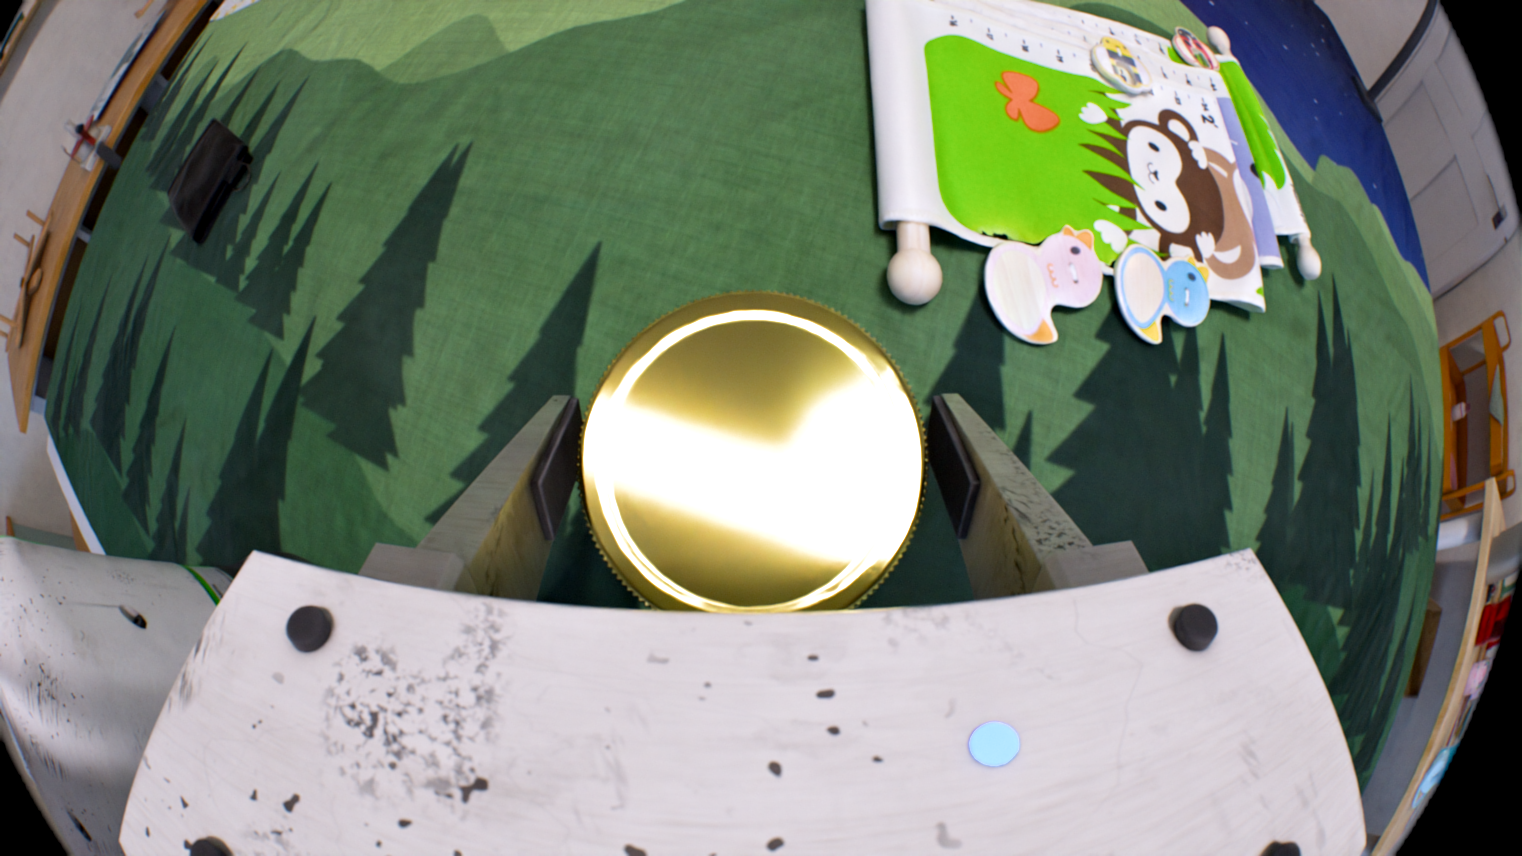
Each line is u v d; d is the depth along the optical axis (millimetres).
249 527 271
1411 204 703
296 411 284
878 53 290
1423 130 492
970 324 273
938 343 272
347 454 277
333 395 285
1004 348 269
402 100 330
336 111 336
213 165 319
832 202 290
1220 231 264
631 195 297
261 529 270
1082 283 261
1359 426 238
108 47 473
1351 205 278
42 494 593
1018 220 272
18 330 344
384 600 55
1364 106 312
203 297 312
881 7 293
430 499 269
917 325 274
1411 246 264
